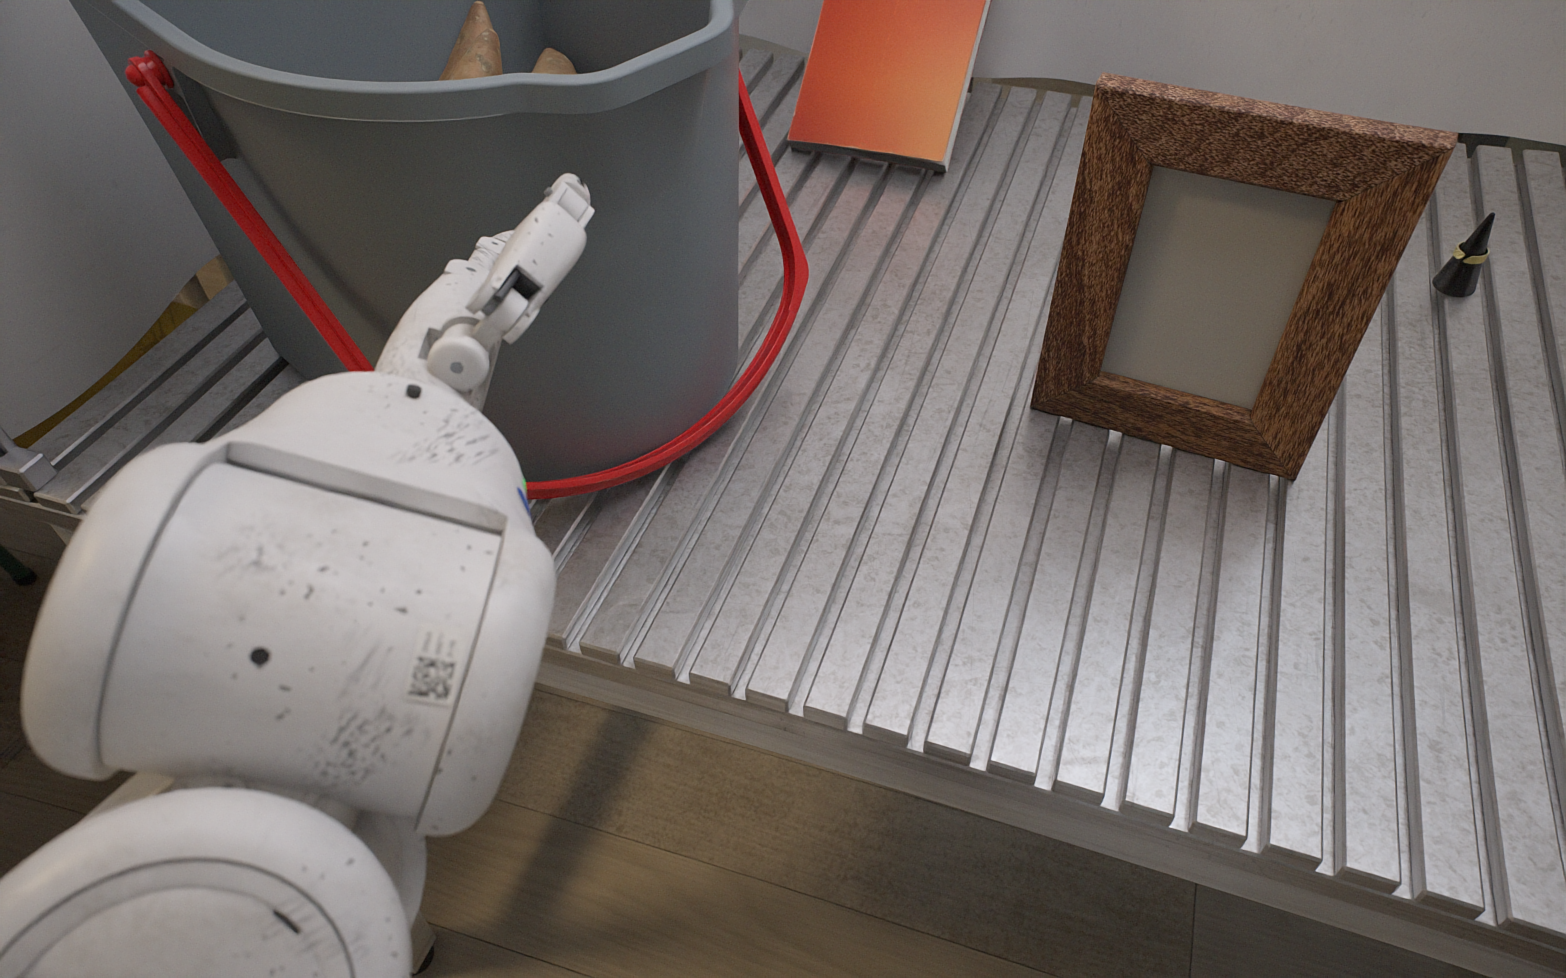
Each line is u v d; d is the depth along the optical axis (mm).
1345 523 647
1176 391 671
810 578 621
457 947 1292
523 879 1346
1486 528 643
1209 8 931
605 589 632
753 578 621
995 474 694
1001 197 916
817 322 784
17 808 1425
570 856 1365
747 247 849
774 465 685
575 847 1373
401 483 279
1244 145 548
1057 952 1281
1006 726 554
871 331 777
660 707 634
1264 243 589
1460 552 641
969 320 784
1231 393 659
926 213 879
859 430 708
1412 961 1276
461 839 1383
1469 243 773
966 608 605
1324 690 570
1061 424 725
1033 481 672
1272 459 665
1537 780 534
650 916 1312
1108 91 559
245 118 509
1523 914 491
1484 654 583
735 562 645
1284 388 629
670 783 1430
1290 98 956
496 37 718
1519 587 629
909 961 1274
